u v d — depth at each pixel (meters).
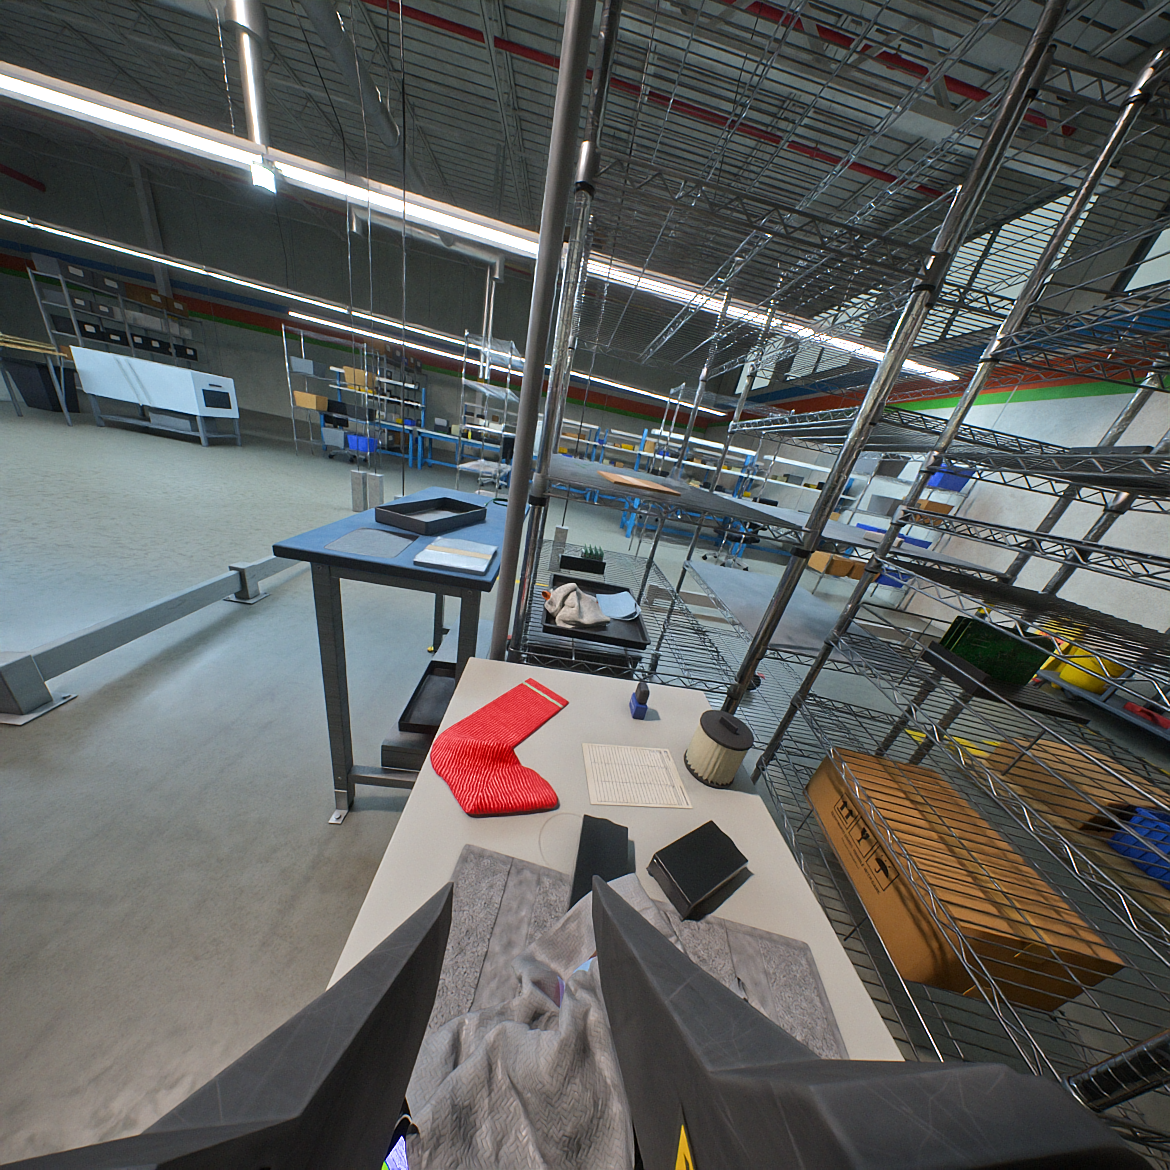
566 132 0.449
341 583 2.430
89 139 8.963
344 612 2.119
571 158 0.463
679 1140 0.052
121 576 2.006
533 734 0.571
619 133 5.543
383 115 3.392
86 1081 0.628
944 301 0.751
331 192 3.207
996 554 3.903
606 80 0.485
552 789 0.480
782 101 4.581
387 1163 0.214
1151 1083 0.378
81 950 0.761
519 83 5.090
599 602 1.183
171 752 1.176
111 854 0.913
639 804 0.493
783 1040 0.052
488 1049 0.244
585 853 0.393
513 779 0.477
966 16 0.587
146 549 2.330
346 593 2.323
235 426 5.882
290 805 1.101
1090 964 0.652
